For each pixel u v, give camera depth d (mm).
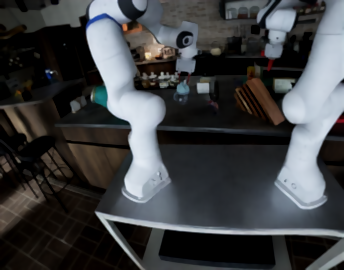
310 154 517
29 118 1819
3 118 2189
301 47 2617
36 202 1956
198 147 928
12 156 1344
